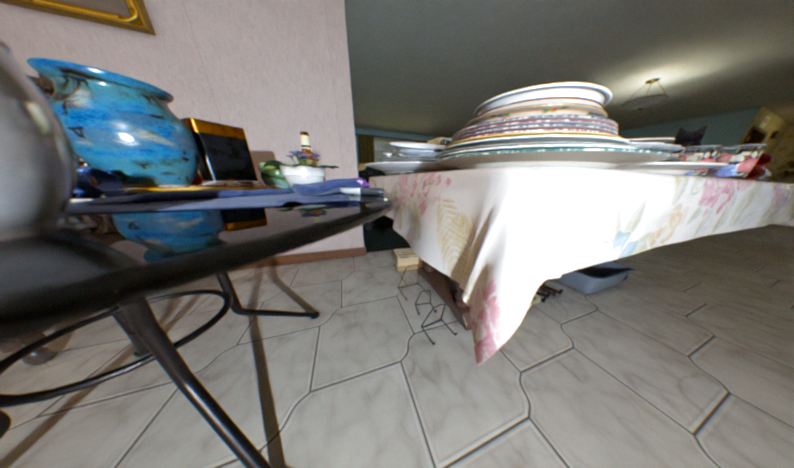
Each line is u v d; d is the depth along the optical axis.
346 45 0.959
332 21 0.909
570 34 1.654
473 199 0.224
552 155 0.225
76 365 0.559
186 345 0.633
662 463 0.388
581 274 0.960
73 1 0.657
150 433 0.416
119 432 0.416
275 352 0.615
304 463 0.377
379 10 1.463
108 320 0.733
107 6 0.684
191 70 0.810
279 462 0.378
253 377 0.537
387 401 0.486
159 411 0.455
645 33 1.624
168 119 0.370
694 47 1.773
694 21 1.495
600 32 1.625
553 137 0.237
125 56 0.738
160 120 0.357
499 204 0.189
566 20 1.514
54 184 0.086
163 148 0.364
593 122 0.240
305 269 1.180
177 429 0.423
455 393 0.508
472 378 0.548
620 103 3.018
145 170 0.361
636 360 0.617
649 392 0.522
